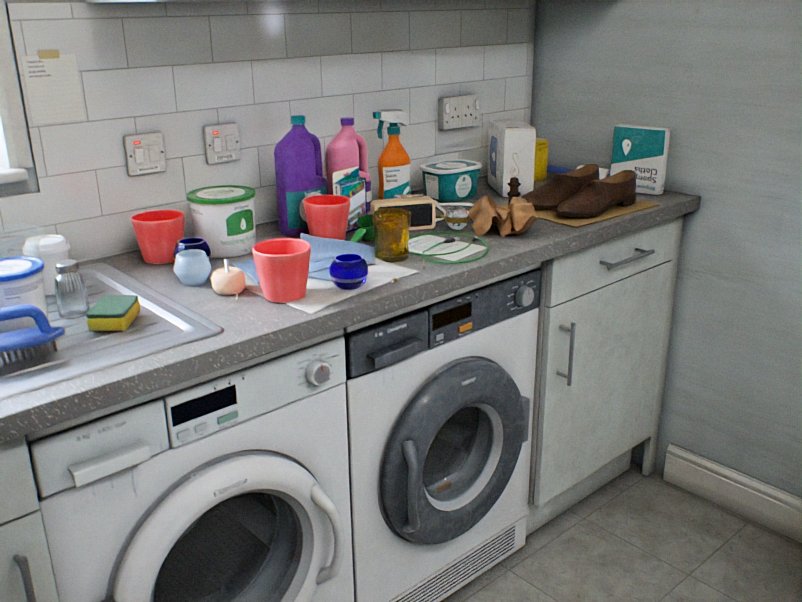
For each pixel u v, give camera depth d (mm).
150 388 1204
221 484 1374
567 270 1931
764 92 2004
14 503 1149
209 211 1674
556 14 2406
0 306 1270
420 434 1695
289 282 1430
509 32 2405
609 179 2114
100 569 1308
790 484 2211
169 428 1326
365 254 1697
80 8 1574
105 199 1707
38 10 1525
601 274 2037
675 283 2324
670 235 2223
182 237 1697
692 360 2348
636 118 2291
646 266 2179
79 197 1669
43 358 1249
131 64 1670
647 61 2222
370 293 1497
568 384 1993
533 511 2239
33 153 1587
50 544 1237
